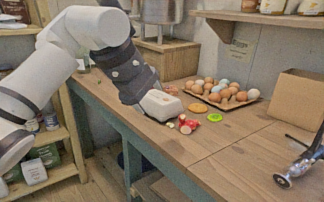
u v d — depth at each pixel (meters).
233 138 0.657
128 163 1.015
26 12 1.077
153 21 0.965
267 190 0.482
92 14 0.335
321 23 0.538
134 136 0.746
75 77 1.113
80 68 1.137
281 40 0.799
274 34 0.812
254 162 0.563
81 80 1.076
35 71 0.326
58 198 1.433
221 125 0.721
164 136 0.658
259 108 0.837
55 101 1.447
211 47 1.059
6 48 1.203
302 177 0.519
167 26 1.261
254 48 0.890
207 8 1.008
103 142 1.904
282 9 0.668
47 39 0.357
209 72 1.117
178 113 0.738
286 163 0.562
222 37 0.912
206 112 0.801
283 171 0.536
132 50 0.420
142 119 0.747
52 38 0.370
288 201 0.458
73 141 1.336
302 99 0.681
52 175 1.423
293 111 0.715
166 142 0.632
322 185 0.500
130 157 1.003
